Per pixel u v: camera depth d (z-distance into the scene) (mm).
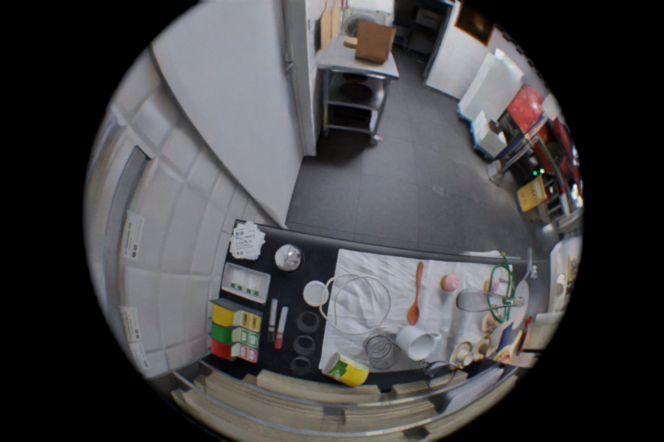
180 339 217
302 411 197
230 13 166
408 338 344
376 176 1633
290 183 1424
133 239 138
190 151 262
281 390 285
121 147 84
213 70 296
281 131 985
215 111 394
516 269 461
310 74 899
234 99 462
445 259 483
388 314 428
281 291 443
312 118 1217
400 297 445
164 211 220
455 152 1832
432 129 1939
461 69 1630
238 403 173
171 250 243
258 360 363
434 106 2161
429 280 452
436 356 367
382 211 1517
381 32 706
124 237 116
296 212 1488
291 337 399
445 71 1841
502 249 1416
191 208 302
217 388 182
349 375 305
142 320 119
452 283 405
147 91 89
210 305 378
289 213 1483
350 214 1498
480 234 1473
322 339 401
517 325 355
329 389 314
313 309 430
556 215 1225
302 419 175
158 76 93
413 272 469
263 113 704
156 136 159
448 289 414
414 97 2191
